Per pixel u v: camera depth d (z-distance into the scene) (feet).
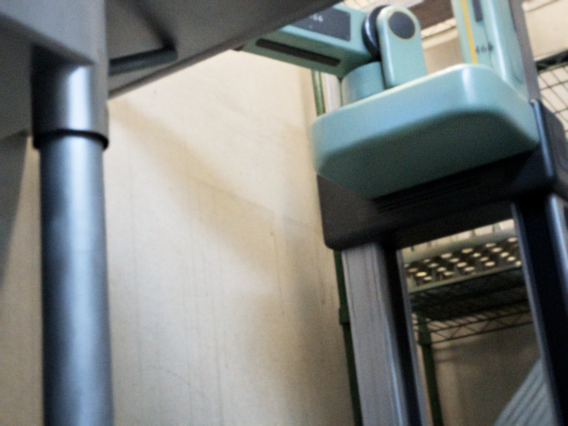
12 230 4.440
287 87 7.329
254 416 5.752
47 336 1.840
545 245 5.240
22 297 4.382
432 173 5.464
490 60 5.266
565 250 5.178
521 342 7.409
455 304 6.862
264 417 5.843
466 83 4.756
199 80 6.234
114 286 4.956
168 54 3.933
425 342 7.685
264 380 5.953
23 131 4.622
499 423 7.357
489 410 7.423
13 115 2.203
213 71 6.421
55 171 1.940
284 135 7.072
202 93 6.223
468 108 4.718
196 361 5.396
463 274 6.603
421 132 4.875
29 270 4.465
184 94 6.031
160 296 5.268
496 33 5.302
